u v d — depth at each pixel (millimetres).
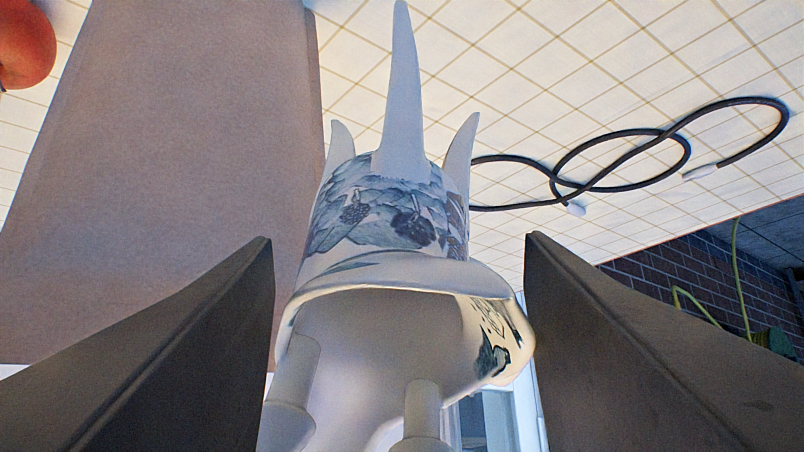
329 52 429
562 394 86
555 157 584
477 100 491
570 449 84
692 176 617
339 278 93
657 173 625
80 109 288
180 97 297
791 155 601
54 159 277
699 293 2613
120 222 272
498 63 448
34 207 265
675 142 567
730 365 57
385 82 463
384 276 87
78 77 301
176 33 307
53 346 245
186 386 67
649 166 610
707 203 701
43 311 250
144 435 57
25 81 363
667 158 596
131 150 280
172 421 63
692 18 413
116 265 269
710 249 2911
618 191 646
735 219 2597
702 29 423
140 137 283
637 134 539
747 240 3141
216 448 76
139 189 278
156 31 303
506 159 572
